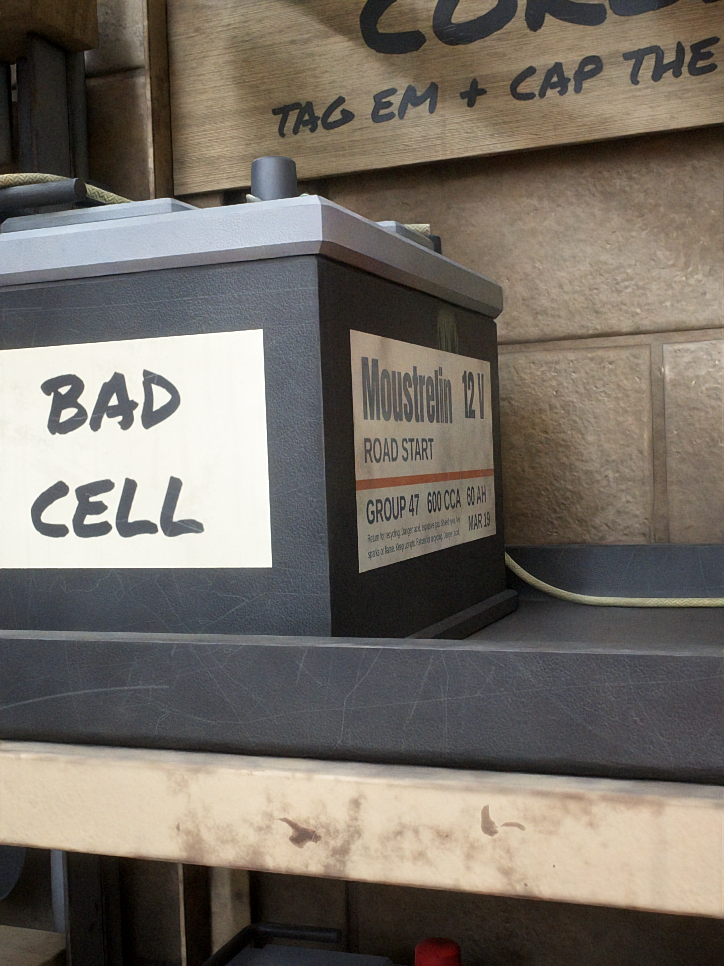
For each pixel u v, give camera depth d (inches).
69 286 17.06
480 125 27.74
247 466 16.14
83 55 32.10
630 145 27.44
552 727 12.53
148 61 29.90
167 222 16.38
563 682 12.44
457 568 21.16
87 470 17.03
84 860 30.73
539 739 12.60
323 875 13.22
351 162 28.95
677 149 27.06
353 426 16.65
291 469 15.93
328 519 15.87
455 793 12.61
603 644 12.59
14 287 17.46
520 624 22.29
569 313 28.09
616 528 27.85
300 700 13.59
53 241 17.04
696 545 24.75
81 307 17.01
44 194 17.17
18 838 14.73
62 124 30.72
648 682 12.12
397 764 13.42
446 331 20.94
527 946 28.98
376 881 13.00
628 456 27.69
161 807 13.95
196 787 13.77
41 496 17.32
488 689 12.75
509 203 28.53
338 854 13.14
